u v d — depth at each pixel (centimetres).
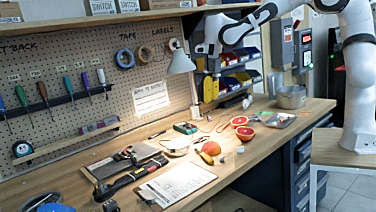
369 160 97.9
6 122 110.8
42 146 124.6
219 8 156.3
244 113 179.3
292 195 158.7
